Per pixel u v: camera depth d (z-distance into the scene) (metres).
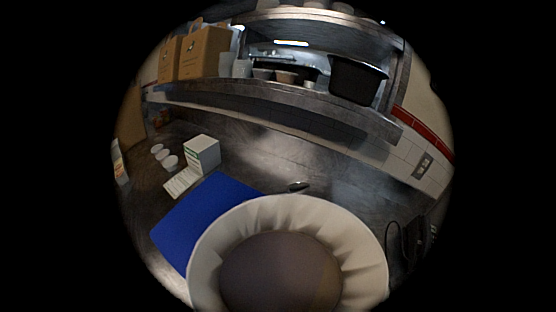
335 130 0.403
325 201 0.188
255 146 0.525
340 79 0.242
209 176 0.354
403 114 0.267
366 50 0.323
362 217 0.323
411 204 0.354
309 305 0.125
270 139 0.480
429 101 0.191
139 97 0.299
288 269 0.188
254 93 0.309
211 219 0.251
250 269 0.185
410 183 0.354
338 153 0.404
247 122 0.480
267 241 0.241
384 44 0.198
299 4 0.359
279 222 0.236
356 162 0.392
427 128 0.233
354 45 0.329
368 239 0.147
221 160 0.426
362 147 0.390
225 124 0.529
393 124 0.213
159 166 0.329
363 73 0.209
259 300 0.128
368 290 0.093
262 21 0.280
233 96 0.480
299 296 0.142
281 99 0.293
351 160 0.396
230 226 0.161
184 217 0.231
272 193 0.355
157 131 0.510
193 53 0.363
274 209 0.202
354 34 0.236
